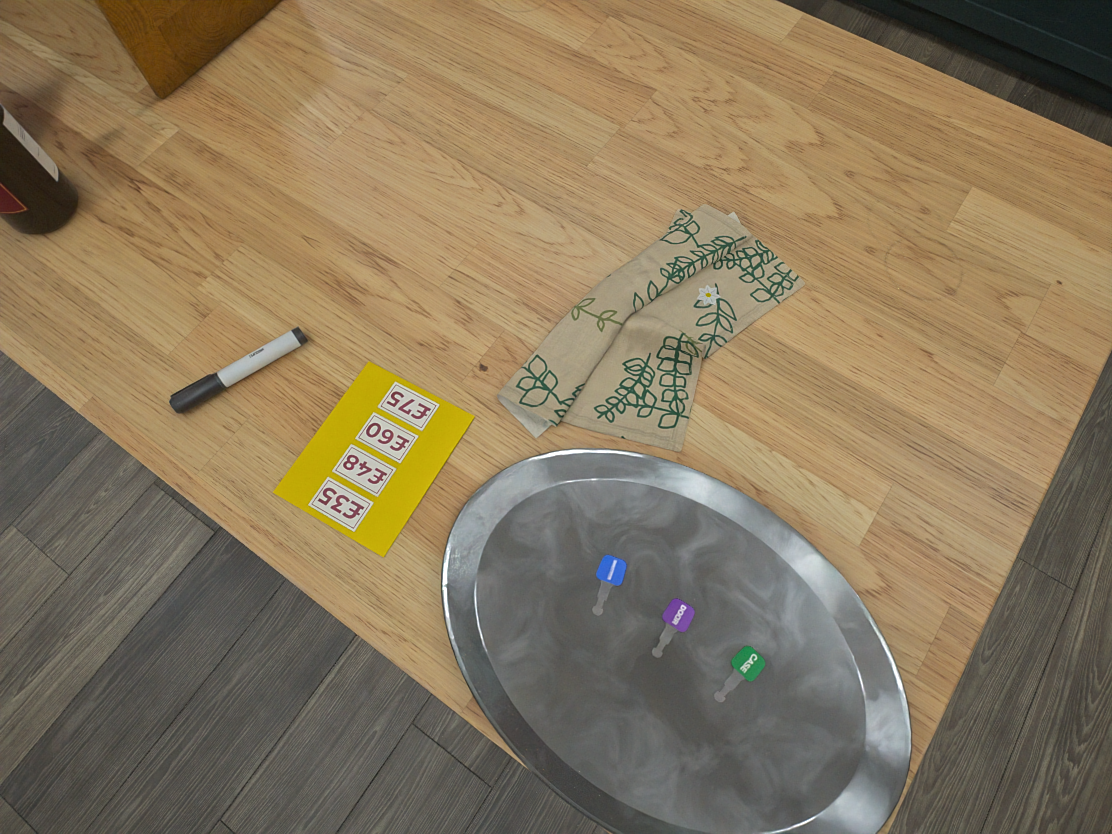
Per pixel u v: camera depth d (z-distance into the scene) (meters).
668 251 0.719
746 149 0.786
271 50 0.859
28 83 0.847
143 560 1.495
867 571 0.606
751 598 0.596
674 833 0.527
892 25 2.055
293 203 0.769
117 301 0.726
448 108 0.817
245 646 1.424
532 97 0.821
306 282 0.730
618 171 0.777
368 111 0.818
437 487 0.643
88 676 1.407
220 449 0.661
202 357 0.699
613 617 0.592
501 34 0.862
